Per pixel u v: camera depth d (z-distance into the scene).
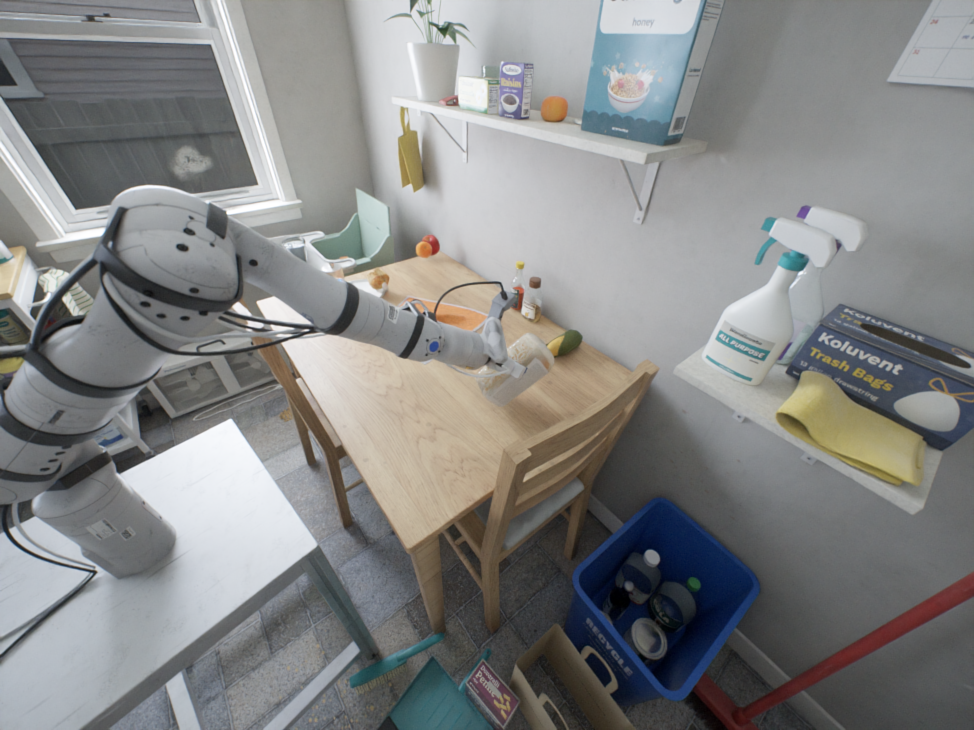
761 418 0.603
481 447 0.864
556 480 0.856
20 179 1.272
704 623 1.107
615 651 0.941
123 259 0.291
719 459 0.990
